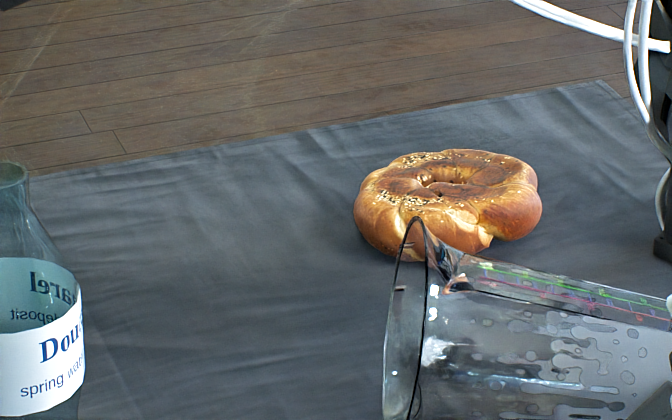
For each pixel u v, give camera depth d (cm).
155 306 112.8
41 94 318.1
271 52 332.5
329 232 120.2
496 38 338.2
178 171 126.6
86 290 114.2
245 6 348.7
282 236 119.7
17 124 309.0
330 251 118.2
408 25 342.4
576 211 122.7
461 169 120.3
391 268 116.6
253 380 106.6
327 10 347.5
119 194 124.0
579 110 134.6
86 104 315.2
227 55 331.3
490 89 321.3
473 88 321.5
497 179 118.5
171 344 109.5
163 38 336.8
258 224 120.9
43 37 336.8
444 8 348.8
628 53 106.1
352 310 112.7
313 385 106.2
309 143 130.1
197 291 114.2
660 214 118.3
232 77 324.1
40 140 304.5
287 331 110.7
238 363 108.0
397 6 349.3
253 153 128.8
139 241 119.0
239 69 326.7
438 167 120.6
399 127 132.2
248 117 311.8
